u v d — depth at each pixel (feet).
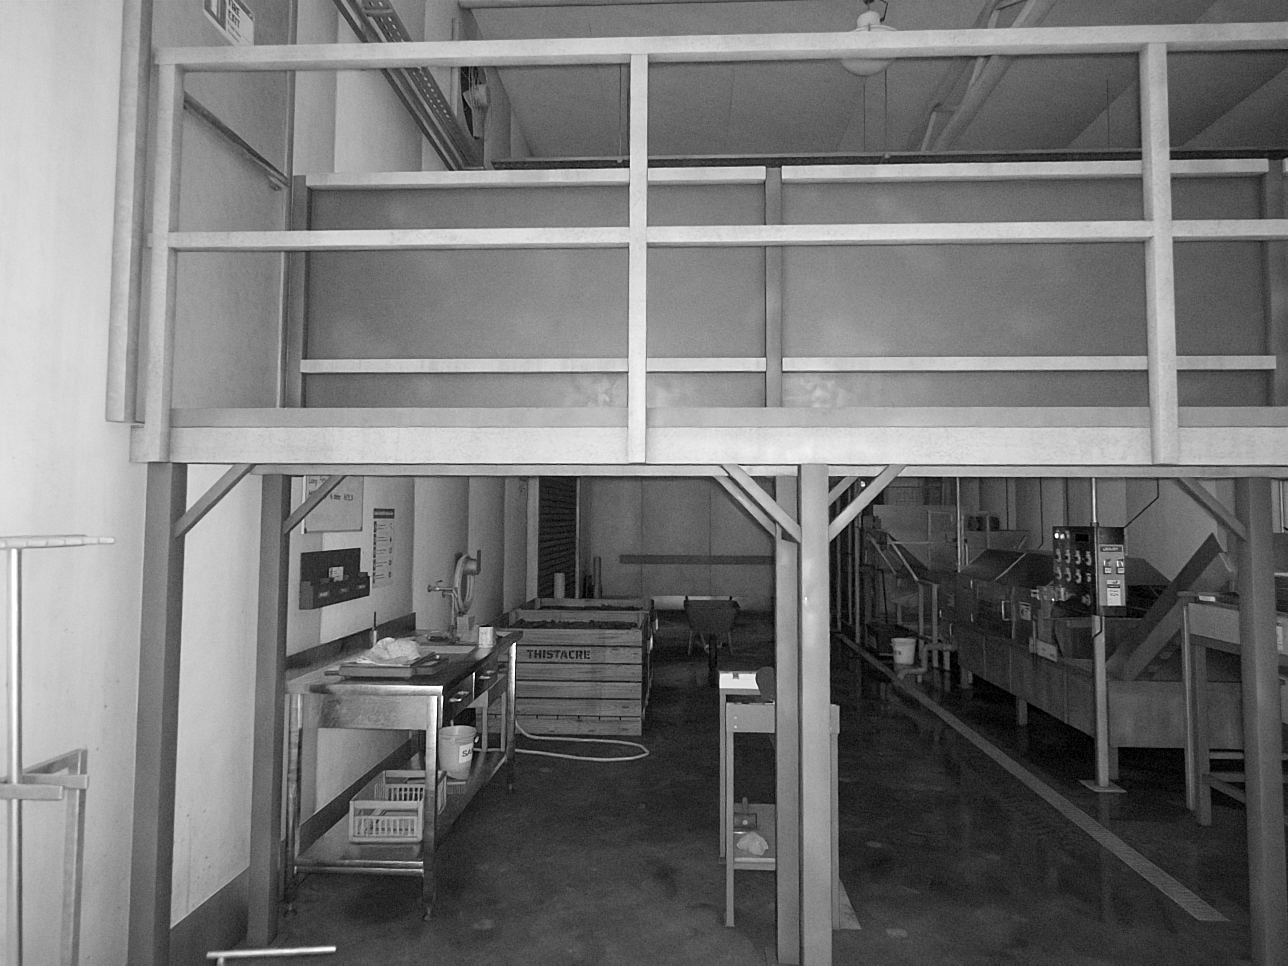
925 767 16.057
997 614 21.406
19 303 6.285
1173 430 6.941
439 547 16.981
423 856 10.063
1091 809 13.770
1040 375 9.788
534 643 18.466
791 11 19.398
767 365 9.820
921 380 9.852
